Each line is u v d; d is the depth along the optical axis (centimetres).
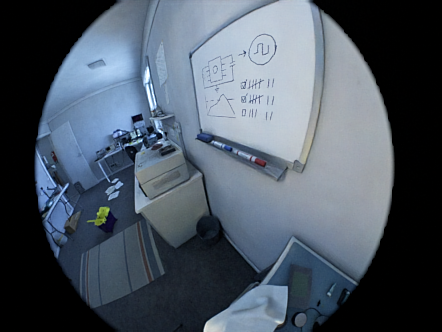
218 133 52.2
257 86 26.7
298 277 21.1
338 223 19.2
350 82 9.1
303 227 30.9
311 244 28.9
